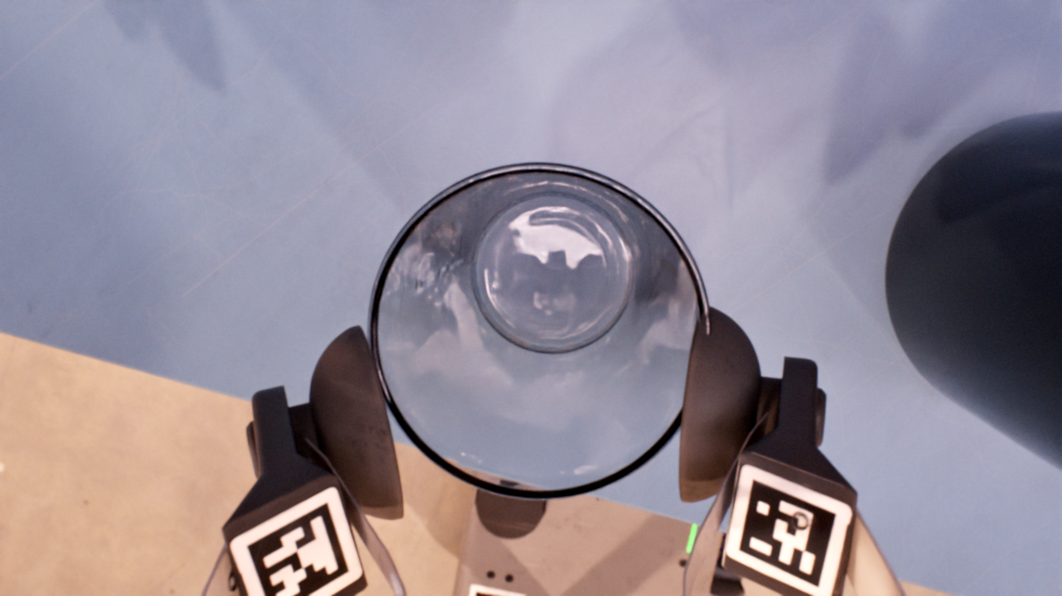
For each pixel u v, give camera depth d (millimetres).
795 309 258
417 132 255
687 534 856
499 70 251
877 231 253
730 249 256
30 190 263
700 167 253
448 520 1034
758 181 253
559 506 857
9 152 261
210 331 267
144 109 257
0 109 259
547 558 866
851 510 125
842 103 248
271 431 145
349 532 137
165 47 254
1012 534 266
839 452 264
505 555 867
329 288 263
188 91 256
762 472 133
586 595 870
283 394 156
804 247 255
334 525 135
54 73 257
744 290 258
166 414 1030
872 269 255
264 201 260
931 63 246
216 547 1053
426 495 1031
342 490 144
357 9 250
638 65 249
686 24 247
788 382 151
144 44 254
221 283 265
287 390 269
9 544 1065
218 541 1052
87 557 1063
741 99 249
